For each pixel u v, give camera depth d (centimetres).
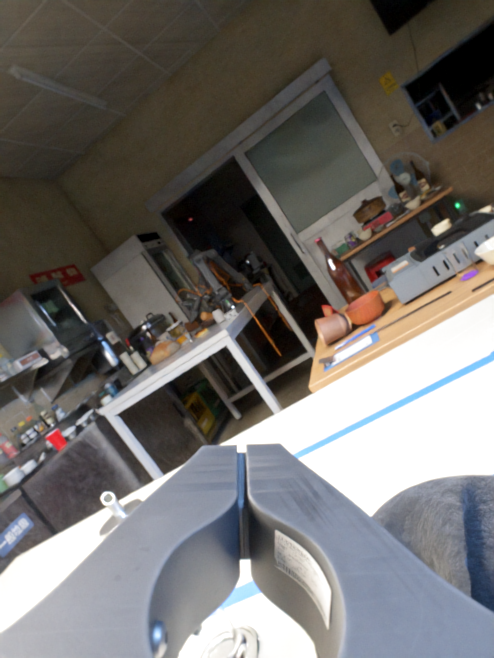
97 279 468.9
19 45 291.6
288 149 448.8
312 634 8.6
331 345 145.0
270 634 41.3
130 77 409.1
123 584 7.1
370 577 7.2
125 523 8.5
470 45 762.5
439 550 32.5
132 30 349.8
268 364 532.4
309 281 932.9
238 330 260.0
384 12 397.8
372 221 354.5
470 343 68.2
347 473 57.1
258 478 9.7
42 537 208.1
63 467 236.4
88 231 504.1
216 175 895.7
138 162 482.4
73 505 229.5
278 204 465.3
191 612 8.7
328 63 419.2
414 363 74.0
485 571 30.8
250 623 44.1
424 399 61.7
